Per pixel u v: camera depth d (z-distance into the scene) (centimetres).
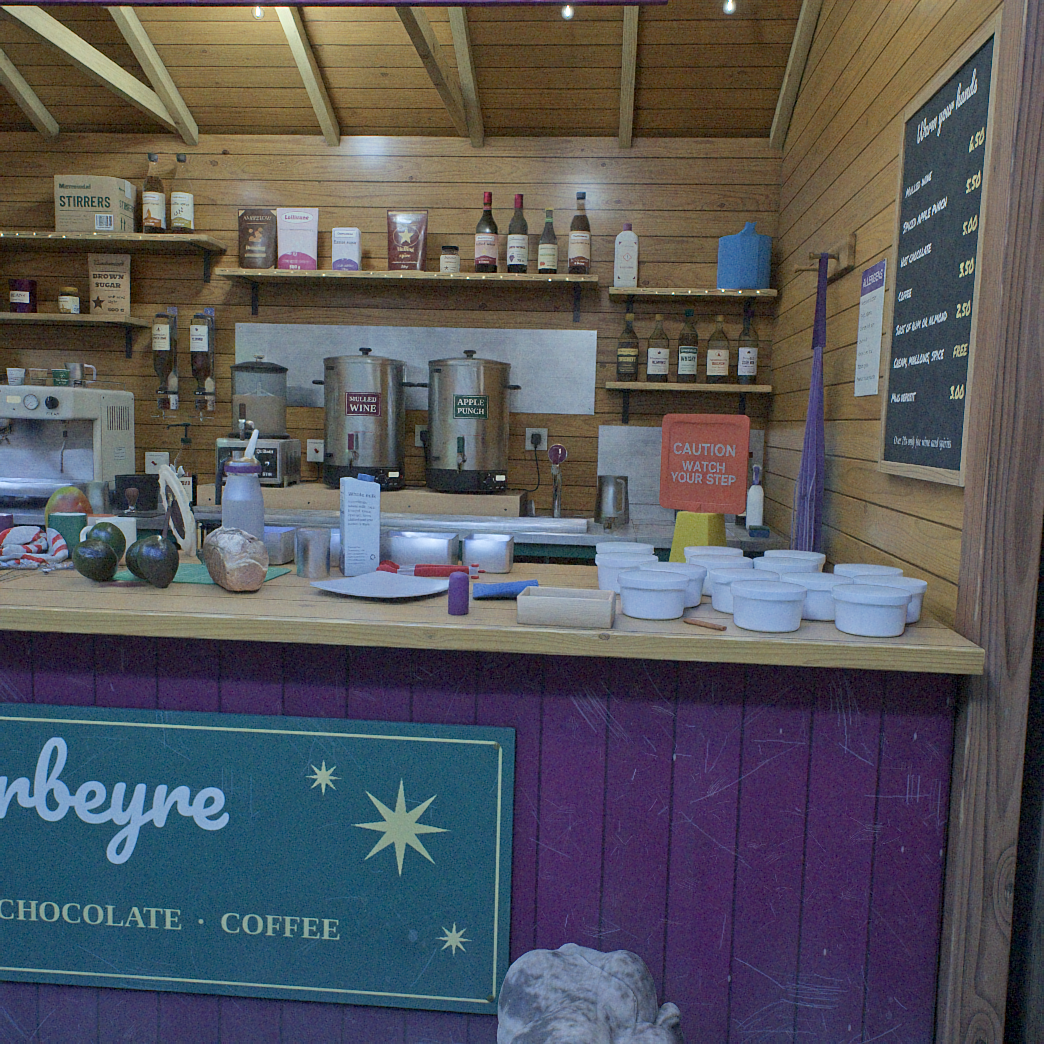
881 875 167.8
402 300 395.6
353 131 392.5
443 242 392.0
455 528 344.8
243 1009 179.8
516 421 396.8
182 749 174.5
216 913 177.1
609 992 151.5
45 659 176.2
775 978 171.1
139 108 364.4
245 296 400.7
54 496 230.5
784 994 171.3
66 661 175.9
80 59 317.4
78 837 177.7
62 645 175.7
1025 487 155.7
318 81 361.6
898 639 157.2
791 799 167.8
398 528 342.0
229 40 351.4
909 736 165.1
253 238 388.0
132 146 398.3
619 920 172.4
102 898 178.5
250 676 173.4
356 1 154.3
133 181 399.7
